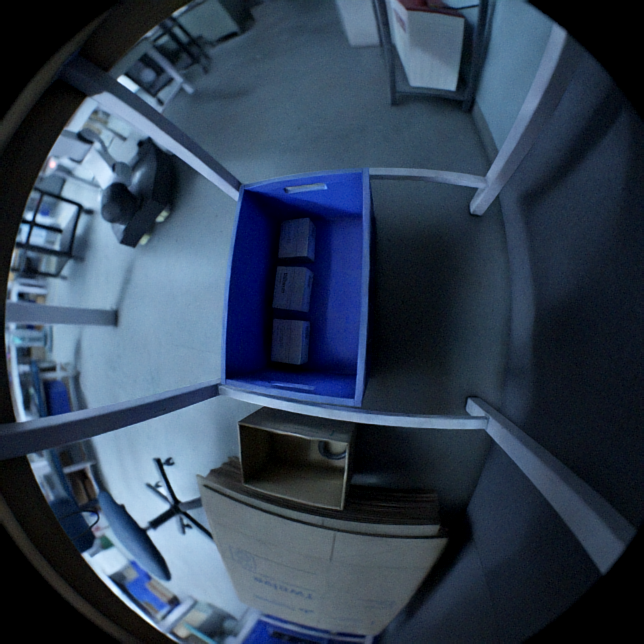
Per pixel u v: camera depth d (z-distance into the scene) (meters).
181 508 0.737
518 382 0.474
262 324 0.668
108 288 1.084
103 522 1.541
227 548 0.549
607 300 0.176
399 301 0.649
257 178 0.793
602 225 0.163
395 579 0.393
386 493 0.604
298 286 0.636
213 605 0.890
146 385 0.930
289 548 0.486
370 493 0.613
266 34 0.938
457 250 0.605
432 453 0.600
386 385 0.650
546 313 0.373
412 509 0.509
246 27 1.080
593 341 0.212
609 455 0.109
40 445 0.121
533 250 0.416
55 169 0.708
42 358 1.864
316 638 0.445
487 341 0.575
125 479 1.068
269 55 0.872
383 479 0.635
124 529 0.386
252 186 0.504
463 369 0.592
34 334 1.398
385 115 0.667
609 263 0.163
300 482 0.595
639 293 0.099
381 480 0.636
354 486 0.648
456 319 0.603
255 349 0.635
